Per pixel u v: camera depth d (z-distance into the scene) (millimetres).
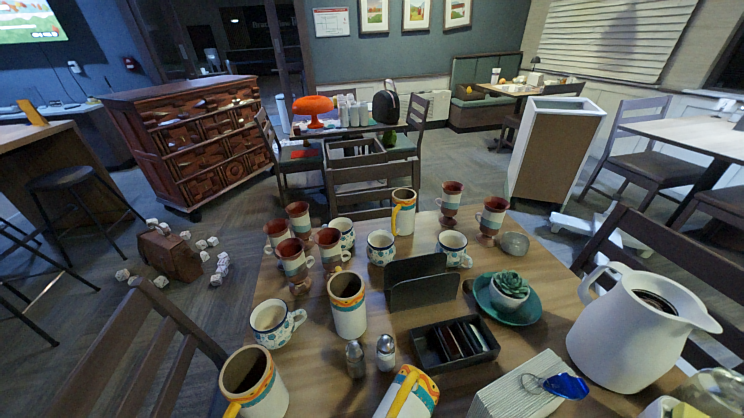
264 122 2736
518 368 417
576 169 1865
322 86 3648
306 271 689
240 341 1371
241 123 2496
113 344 537
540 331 587
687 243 659
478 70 3794
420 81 3856
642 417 407
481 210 988
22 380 1263
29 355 1367
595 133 1703
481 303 649
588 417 456
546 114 1765
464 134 3880
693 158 2187
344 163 1560
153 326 1471
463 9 3439
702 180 1599
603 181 2542
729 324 593
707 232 1759
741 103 1892
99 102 3153
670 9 2170
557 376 398
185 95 2006
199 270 1756
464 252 720
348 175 1130
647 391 483
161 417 595
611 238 1594
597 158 2956
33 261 1988
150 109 1831
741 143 1371
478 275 729
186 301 1604
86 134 3050
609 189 2417
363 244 863
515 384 399
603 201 2262
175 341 1390
